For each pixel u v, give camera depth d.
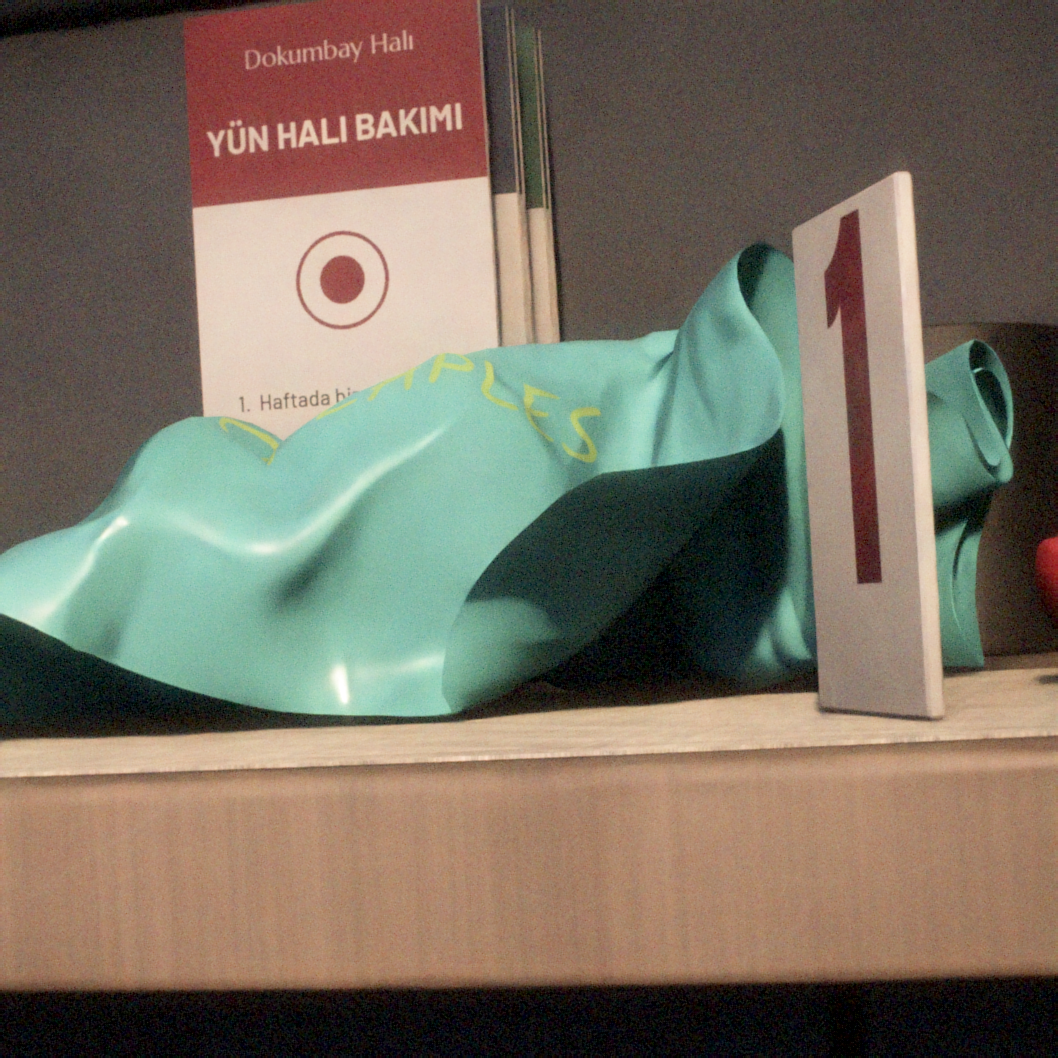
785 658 0.519
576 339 0.887
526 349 0.524
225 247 0.781
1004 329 0.738
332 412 0.499
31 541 0.479
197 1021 0.388
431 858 0.352
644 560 0.474
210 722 0.552
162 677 0.478
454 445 0.487
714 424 0.496
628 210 0.883
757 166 0.872
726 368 0.494
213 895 0.361
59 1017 0.394
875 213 0.403
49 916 0.368
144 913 0.364
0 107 0.949
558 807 0.348
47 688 0.510
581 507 0.448
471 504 0.488
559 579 0.471
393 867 0.354
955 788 0.333
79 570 0.470
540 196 0.825
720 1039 0.366
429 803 0.353
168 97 0.930
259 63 0.778
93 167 0.938
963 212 0.853
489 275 0.758
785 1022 0.364
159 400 0.929
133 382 0.932
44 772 0.391
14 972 0.369
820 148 0.866
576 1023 0.372
